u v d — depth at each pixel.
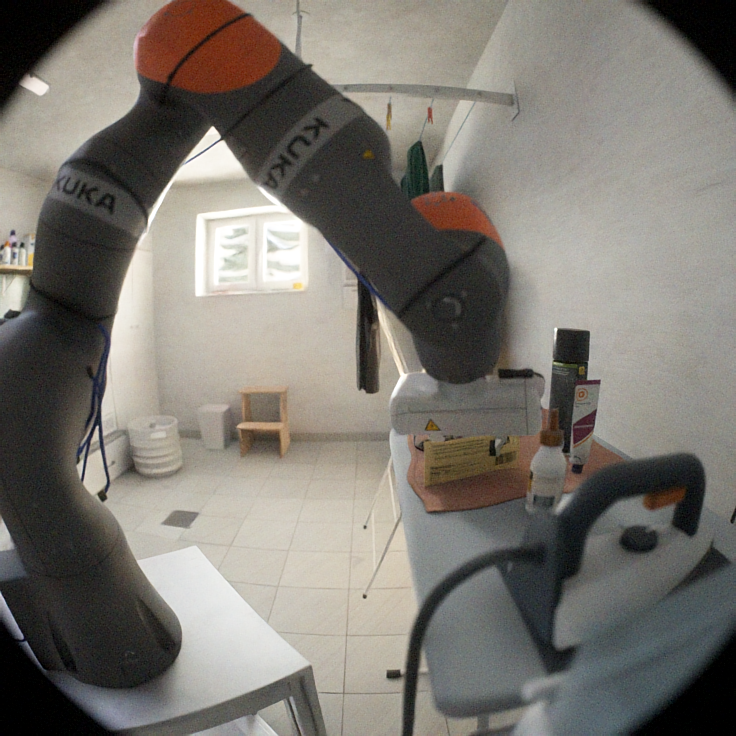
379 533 2.056
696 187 0.448
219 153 2.582
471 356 0.444
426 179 1.793
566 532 0.247
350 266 0.497
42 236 0.290
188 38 0.253
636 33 0.441
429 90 1.162
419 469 0.620
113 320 0.407
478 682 0.211
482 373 0.463
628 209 0.670
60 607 0.294
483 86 1.479
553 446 0.437
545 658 0.220
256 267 3.627
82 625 0.301
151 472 2.603
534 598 0.255
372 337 1.704
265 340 3.463
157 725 0.263
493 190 1.565
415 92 1.163
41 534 0.283
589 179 0.807
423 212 0.404
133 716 0.258
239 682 0.370
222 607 0.522
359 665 1.115
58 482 0.299
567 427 0.626
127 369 2.944
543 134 1.009
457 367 0.453
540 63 0.902
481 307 0.371
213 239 3.559
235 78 0.293
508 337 1.513
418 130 2.397
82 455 2.120
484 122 1.557
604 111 0.666
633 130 0.583
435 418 0.542
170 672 0.359
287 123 0.329
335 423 3.569
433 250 0.349
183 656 0.396
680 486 0.266
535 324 1.242
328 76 1.659
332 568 1.732
